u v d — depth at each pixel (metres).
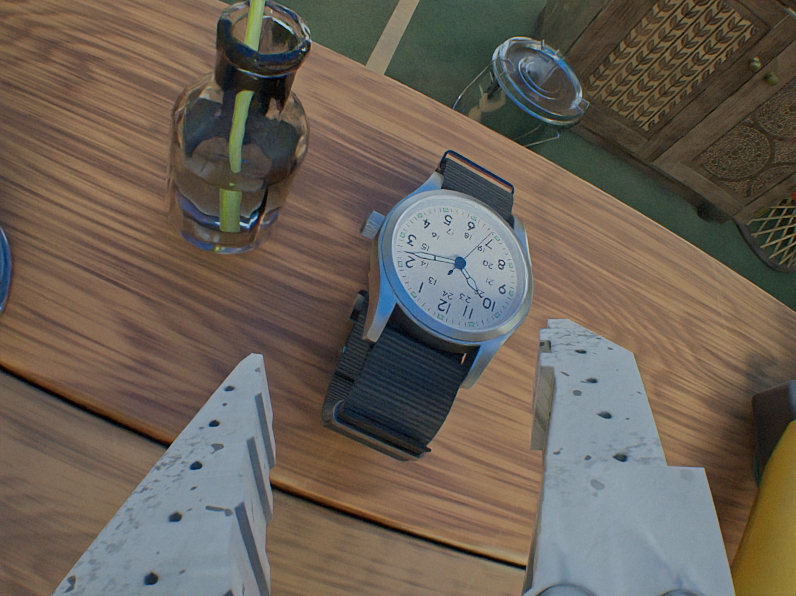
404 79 1.365
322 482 0.143
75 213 0.147
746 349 0.225
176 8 0.188
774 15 0.991
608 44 1.204
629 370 0.092
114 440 0.129
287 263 0.164
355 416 0.115
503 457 0.164
